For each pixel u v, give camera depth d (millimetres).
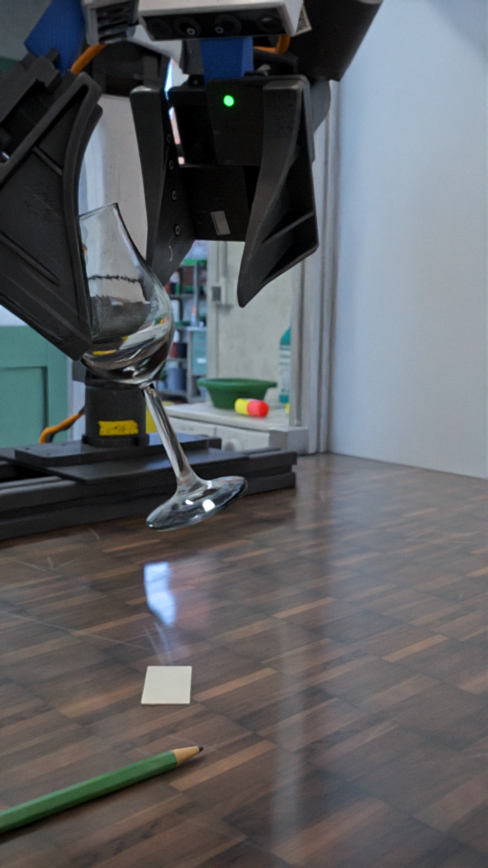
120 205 826
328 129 1137
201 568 662
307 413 1175
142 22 496
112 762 380
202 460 860
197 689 453
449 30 1011
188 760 383
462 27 998
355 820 340
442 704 441
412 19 1046
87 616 557
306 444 1179
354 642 520
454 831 334
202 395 9324
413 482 1002
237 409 2101
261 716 425
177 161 535
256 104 499
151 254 510
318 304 1159
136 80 829
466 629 544
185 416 2178
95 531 765
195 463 845
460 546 734
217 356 2982
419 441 1093
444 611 576
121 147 823
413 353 1088
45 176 385
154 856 316
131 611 567
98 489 789
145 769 364
